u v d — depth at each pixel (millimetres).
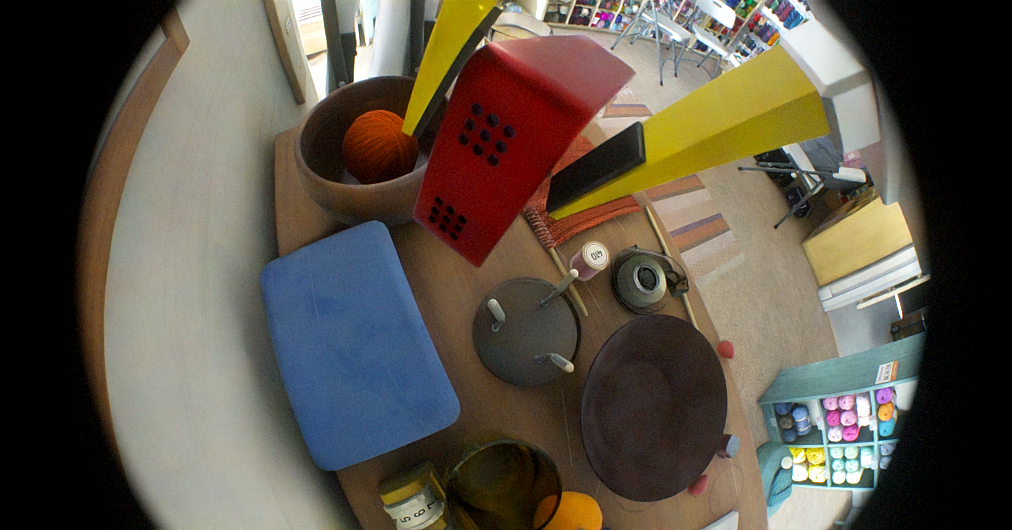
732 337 1263
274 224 316
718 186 1629
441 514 184
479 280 301
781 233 1665
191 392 106
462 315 286
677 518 246
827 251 1479
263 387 191
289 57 413
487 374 272
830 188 1562
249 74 260
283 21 354
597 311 312
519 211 68
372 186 214
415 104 55
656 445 270
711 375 269
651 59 2111
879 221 979
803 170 1292
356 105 279
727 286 1361
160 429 71
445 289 292
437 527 177
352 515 229
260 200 283
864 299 1670
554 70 53
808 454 845
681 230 1406
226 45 184
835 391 729
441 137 63
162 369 88
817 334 1441
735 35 2261
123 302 69
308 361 180
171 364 97
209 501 80
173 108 114
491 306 216
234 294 191
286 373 173
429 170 71
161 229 109
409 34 410
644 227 364
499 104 51
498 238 77
